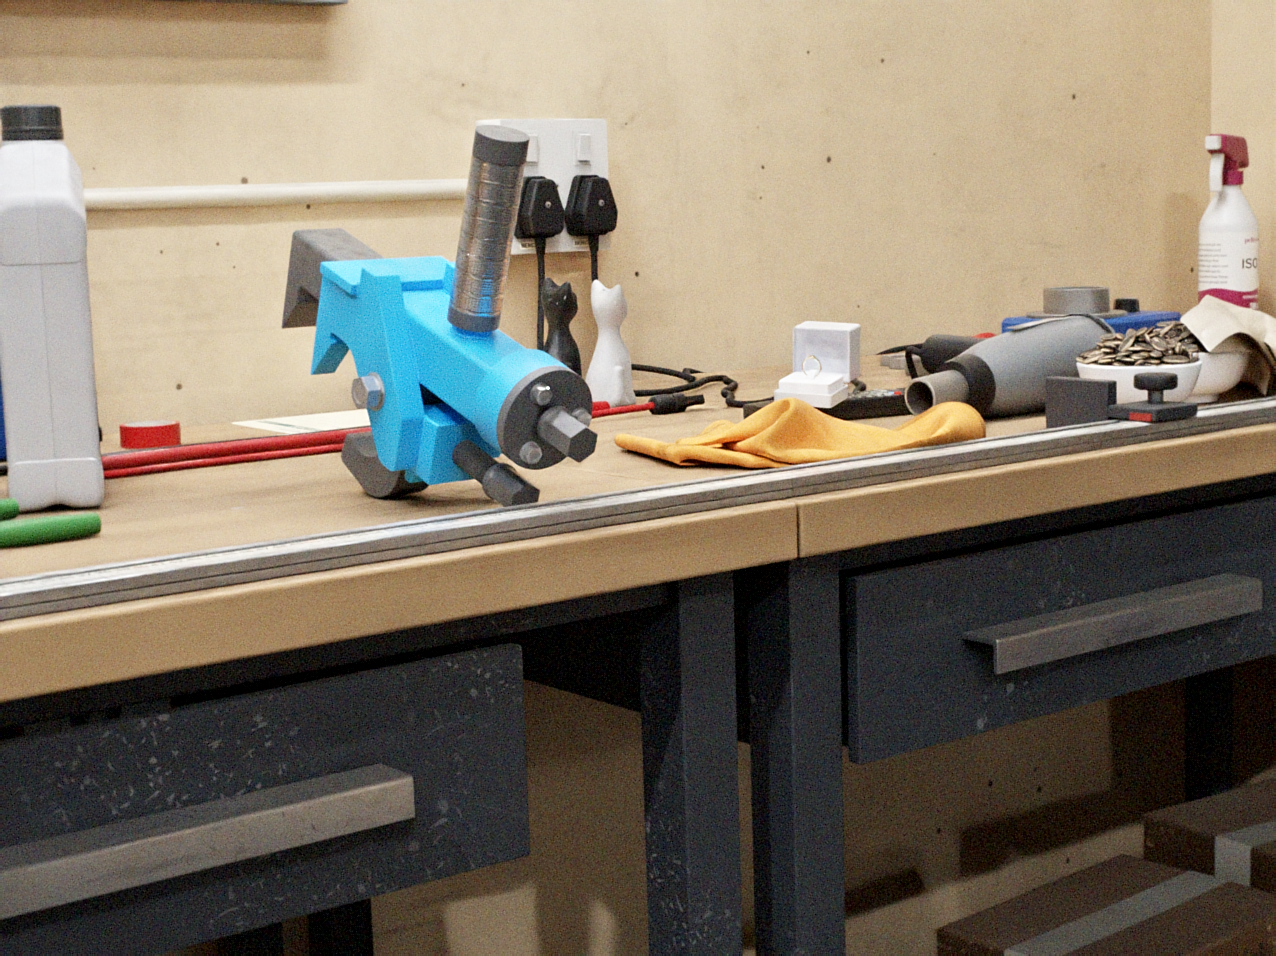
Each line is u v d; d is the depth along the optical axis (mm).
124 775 1074
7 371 1340
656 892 1359
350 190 1962
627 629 1589
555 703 2180
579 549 1206
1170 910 2069
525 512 1215
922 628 1433
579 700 2199
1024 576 1494
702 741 1328
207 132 1877
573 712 2196
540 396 1217
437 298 1335
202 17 1863
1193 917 2046
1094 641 1497
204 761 1102
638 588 1296
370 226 1990
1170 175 2727
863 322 2406
